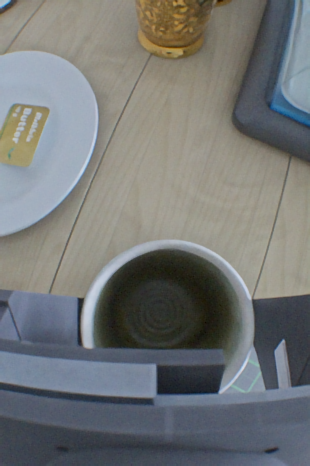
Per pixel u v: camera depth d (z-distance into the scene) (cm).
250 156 29.4
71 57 30.0
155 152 28.8
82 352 6.4
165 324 25.9
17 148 26.0
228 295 18.1
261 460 5.2
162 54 30.1
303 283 27.9
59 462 5.3
